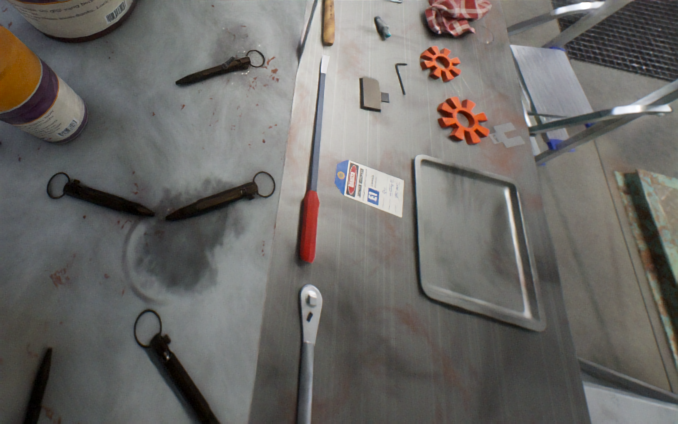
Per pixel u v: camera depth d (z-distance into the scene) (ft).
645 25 6.544
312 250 2.063
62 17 1.376
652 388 2.360
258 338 1.090
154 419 0.994
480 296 2.050
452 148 2.492
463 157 2.462
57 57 1.571
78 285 1.148
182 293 1.144
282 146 1.393
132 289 1.146
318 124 2.502
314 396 1.821
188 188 1.306
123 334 1.088
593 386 2.013
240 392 1.027
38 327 1.092
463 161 2.448
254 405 1.798
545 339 1.961
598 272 4.453
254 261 1.194
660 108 2.708
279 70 1.564
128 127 1.417
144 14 1.700
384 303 2.027
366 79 2.703
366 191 2.330
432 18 2.930
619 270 4.470
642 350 4.070
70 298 1.130
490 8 2.920
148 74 1.539
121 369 1.047
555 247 4.584
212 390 1.028
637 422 1.912
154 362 1.056
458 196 2.325
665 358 4.039
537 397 1.839
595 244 4.613
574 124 3.102
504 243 2.192
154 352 1.046
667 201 4.607
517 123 2.598
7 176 1.313
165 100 1.479
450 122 2.525
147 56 1.584
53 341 1.075
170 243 1.214
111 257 1.190
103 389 1.024
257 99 1.491
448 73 2.726
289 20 1.702
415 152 2.472
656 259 4.486
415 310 2.014
